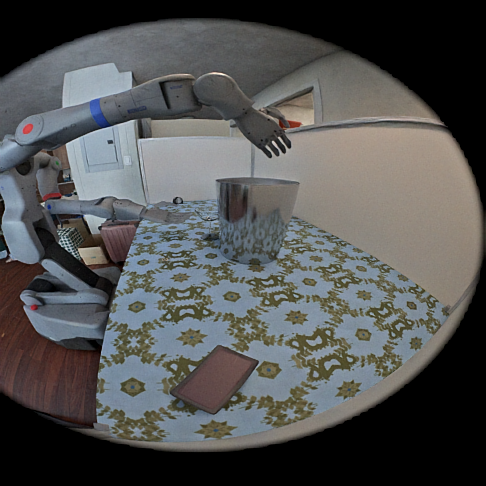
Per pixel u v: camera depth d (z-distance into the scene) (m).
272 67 1.009
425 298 0.279
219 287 0.446
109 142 1.462
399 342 0.196
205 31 0.458
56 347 0.770
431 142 0.208
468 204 0.156
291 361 0.232
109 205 0.661
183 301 0.402
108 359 0.245
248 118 0.308
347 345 0.237
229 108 0.272
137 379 0.210
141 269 0.534
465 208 0.170
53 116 0.233
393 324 0.247
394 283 0.373
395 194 0.405
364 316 0.295
